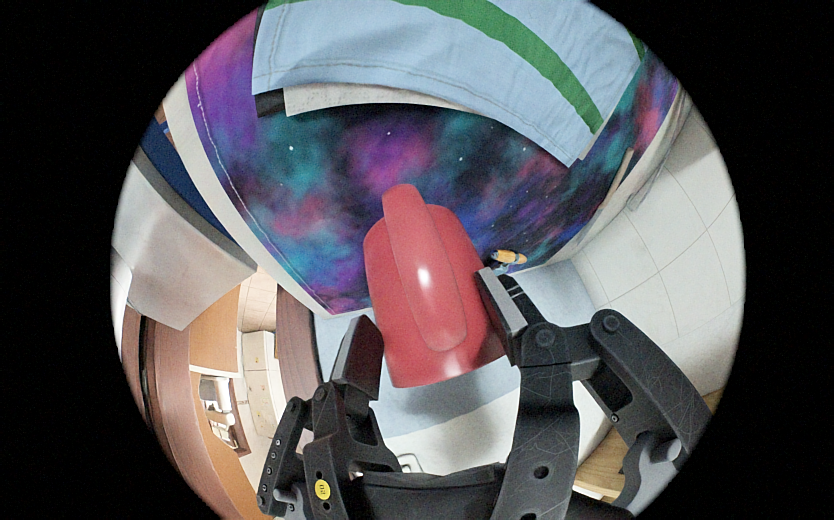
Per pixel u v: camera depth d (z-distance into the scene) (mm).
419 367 73
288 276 127
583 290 348
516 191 122
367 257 113
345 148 63
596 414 202
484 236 170
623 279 242
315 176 69
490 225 156
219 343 543
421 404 210
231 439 776
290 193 70
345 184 81
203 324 446
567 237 242
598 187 135
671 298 121
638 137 59
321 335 233
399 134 66
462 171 96
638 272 202
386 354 89
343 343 70
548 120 64
